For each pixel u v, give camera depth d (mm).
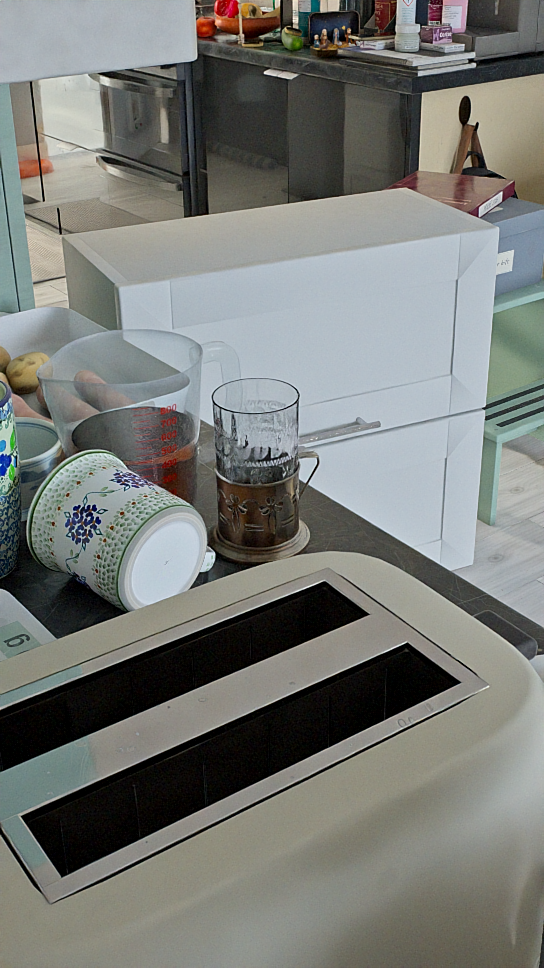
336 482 2288
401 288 2155
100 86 4031
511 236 2650
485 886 435
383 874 394
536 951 497
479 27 3154
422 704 429
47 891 354
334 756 405
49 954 337
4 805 387
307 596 504
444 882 417
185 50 239
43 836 393
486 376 2336
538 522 2717
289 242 2126
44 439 955
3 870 363
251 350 2082
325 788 393
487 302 2256
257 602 491
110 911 348
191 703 432
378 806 387
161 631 513
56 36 222
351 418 2236
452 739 414
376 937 405
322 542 901
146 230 2213
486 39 2999
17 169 1244
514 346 2906
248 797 388
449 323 2246
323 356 2154
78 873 360
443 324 2241
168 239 2157
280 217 2278
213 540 894
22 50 219
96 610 824
